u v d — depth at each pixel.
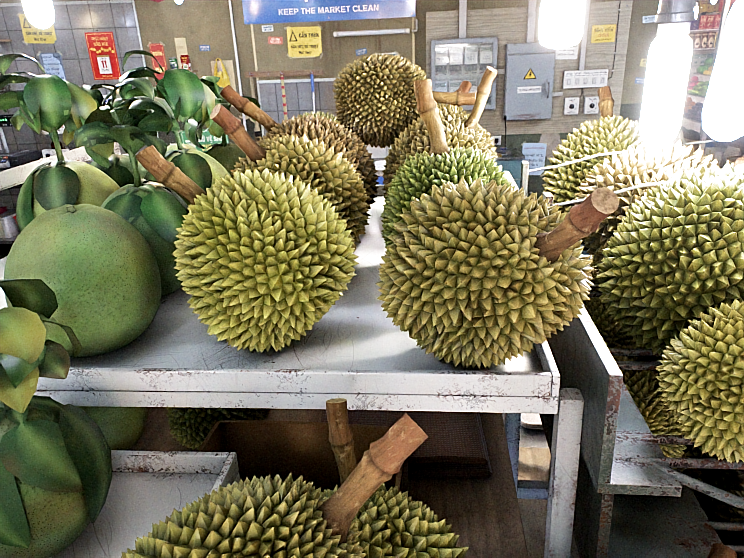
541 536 1.361
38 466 0.521
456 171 0.790
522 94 5.288
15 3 5.532
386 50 5.389
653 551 0.753
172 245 0.839
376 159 5.741
